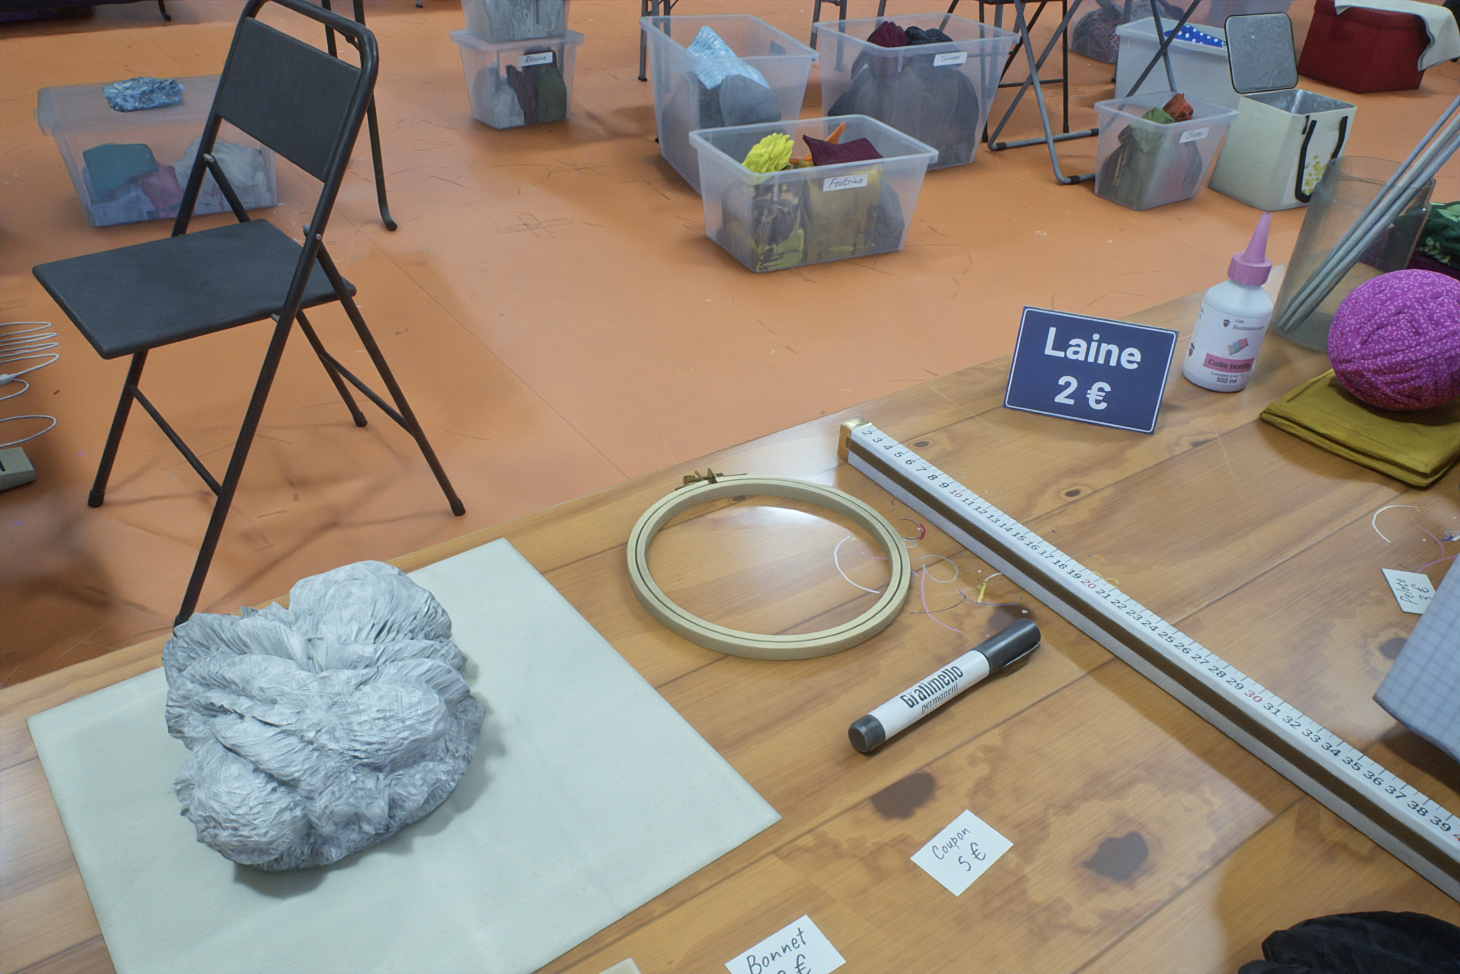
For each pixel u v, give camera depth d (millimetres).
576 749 516
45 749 501
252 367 2360
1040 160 3825
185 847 461
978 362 2536
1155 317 949
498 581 615
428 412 2240
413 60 4563
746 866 468
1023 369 794
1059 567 607
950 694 546
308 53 1581
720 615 601
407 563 625
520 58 3711
